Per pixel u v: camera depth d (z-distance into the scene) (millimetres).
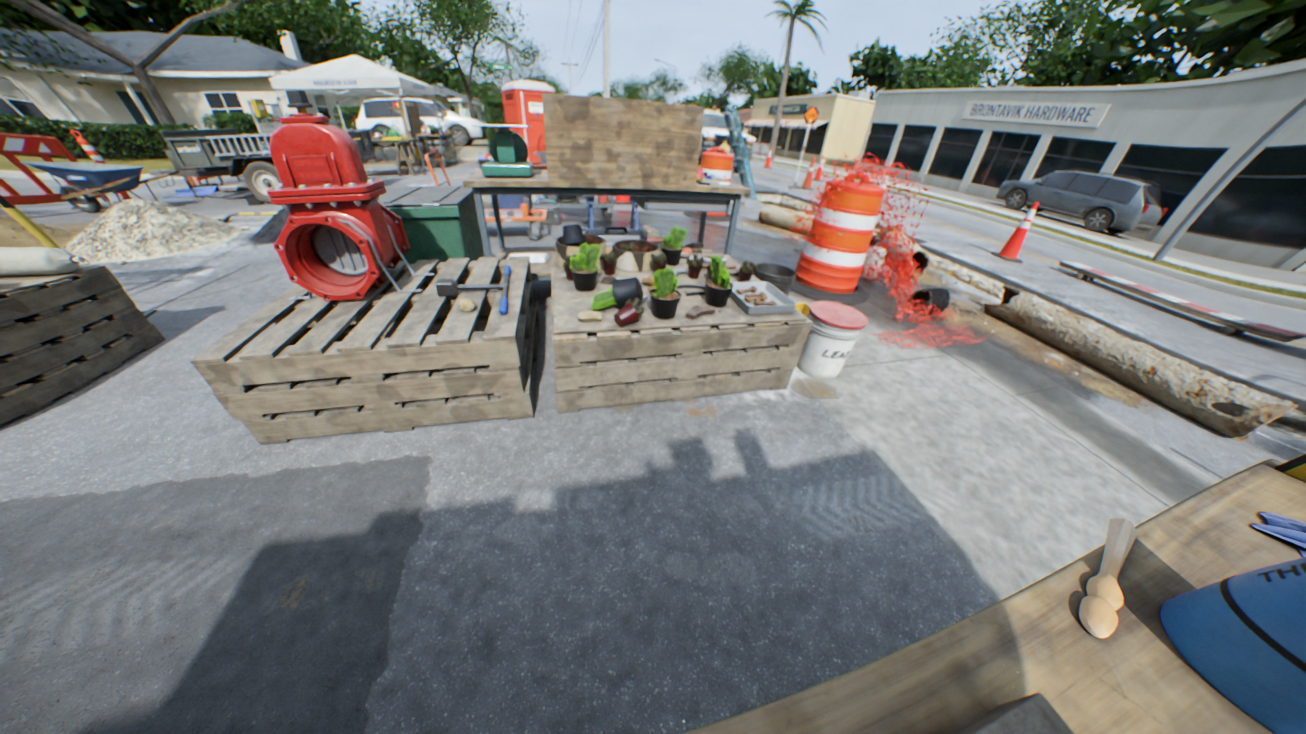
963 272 4710
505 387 1445
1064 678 250
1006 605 302
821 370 1952
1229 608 246
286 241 1255
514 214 3979
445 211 1923
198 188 5874
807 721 233
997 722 199
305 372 1188
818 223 2899
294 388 1218
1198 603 265
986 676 255
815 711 238
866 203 2630
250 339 1198
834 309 1917
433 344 1267
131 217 2987
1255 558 344
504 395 1468
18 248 1358
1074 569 331
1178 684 246
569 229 1914
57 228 3447
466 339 1279
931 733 226
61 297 1411
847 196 2647
